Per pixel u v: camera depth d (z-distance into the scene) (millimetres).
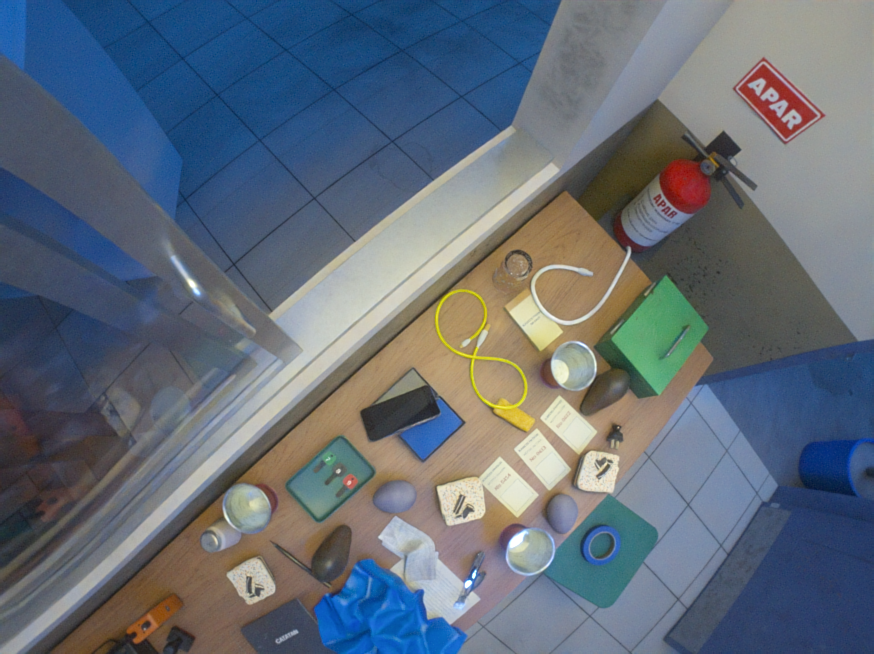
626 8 421
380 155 1784
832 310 857
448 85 1892
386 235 692
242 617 746
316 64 1857
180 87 1778
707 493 1646
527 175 737
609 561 1103
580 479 826
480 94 1897
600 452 845
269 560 779
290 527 797
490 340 904
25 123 119
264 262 1654
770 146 744
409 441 838
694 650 1326
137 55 1797
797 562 1270
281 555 784
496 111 1885
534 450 869
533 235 957
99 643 700
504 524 837
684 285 1305
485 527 833
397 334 911
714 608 1412
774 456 1709
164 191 1537
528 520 843
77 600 548
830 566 1178
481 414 874
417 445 838
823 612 1105
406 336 889
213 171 1707
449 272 790
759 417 1737
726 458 1683
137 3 1862
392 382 870
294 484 811
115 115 1123
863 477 1465
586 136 691
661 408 912
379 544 808
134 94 1225
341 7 1954
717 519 1628
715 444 1691
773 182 795
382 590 771
